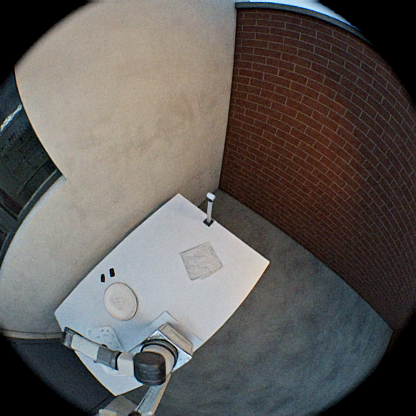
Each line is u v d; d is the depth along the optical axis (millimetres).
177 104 686
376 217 542
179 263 825
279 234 1677
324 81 370
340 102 391
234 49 560
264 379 583
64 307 510
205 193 1841
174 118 749
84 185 534
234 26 345
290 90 607
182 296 710
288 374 546
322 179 892
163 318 612
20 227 268
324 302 1072
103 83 303
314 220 1199
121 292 681
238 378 653
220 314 649
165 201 1233
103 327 507
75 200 522
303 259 1460
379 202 476
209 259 839
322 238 1225
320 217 1116
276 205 1509
